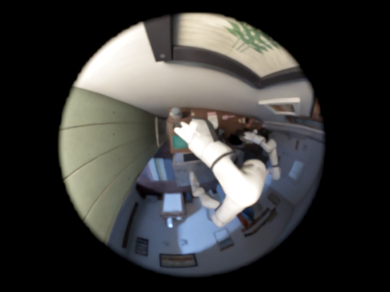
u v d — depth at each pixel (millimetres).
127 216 667
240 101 309
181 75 150
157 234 657
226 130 682
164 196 1607
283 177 1081
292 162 833
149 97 278
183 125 238
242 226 728
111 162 176
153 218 1046
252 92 180
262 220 608
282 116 264
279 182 1199
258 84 104
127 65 54
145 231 631
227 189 103
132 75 95
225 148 145
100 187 88
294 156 779
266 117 477
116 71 50
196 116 592
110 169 163
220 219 163
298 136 451
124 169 257
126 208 777
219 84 191
